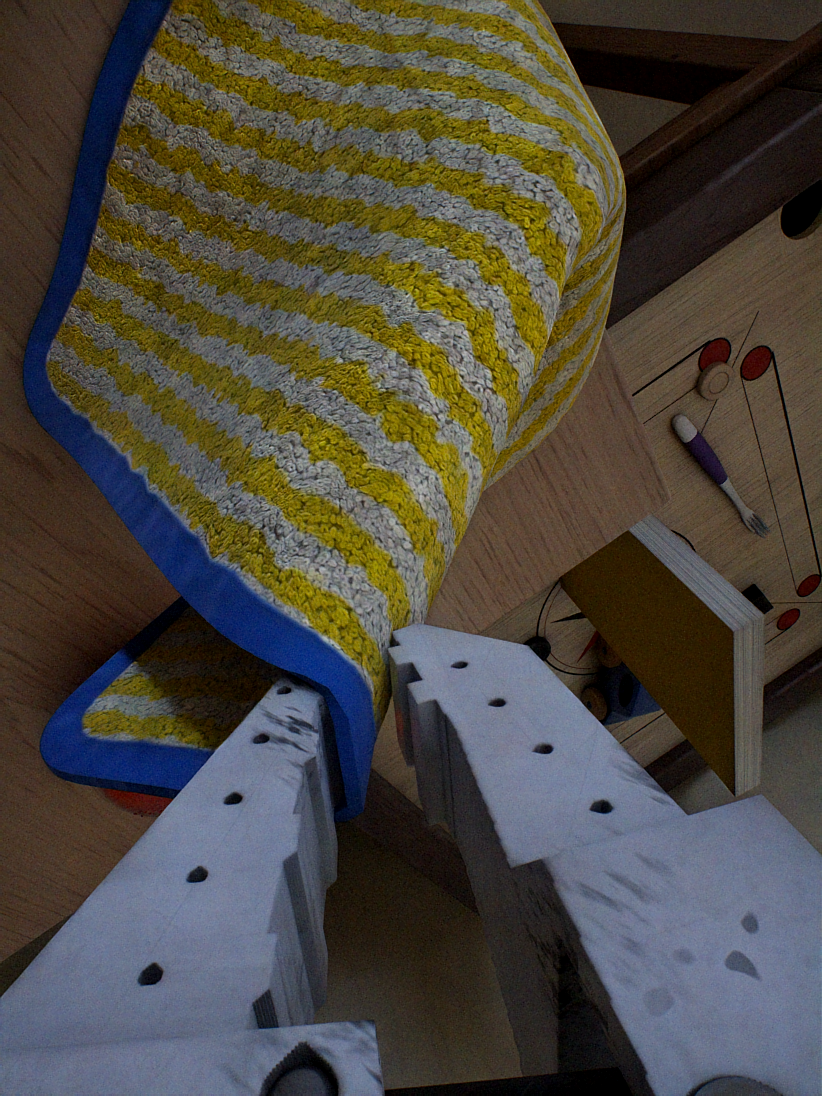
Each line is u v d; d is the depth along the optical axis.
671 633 0.491
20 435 0.215
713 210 0.517
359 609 0.103
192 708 0.132
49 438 0.218
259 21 0.173
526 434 0.209
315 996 0.076
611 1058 0.058
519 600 0.319
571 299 0.178
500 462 0.213
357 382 0.119
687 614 0.454
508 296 0.124
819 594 0.844
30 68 0.171
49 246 0.192
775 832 0.052
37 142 0.179
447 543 0.116
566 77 0.151
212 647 0.148
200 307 0.174
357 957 1.025
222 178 0.174
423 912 1.021
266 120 0.170
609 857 0.052
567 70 0.154
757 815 0.054
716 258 0.560
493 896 0.074
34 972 0.059
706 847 0.052
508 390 0.124
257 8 0.172
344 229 0.146
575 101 0.146
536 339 0.126
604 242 0.162
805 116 0.504
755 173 0.512
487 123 0.137
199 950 0.060
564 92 0.146
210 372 0.156
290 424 0.121
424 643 0.103
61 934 0.063
